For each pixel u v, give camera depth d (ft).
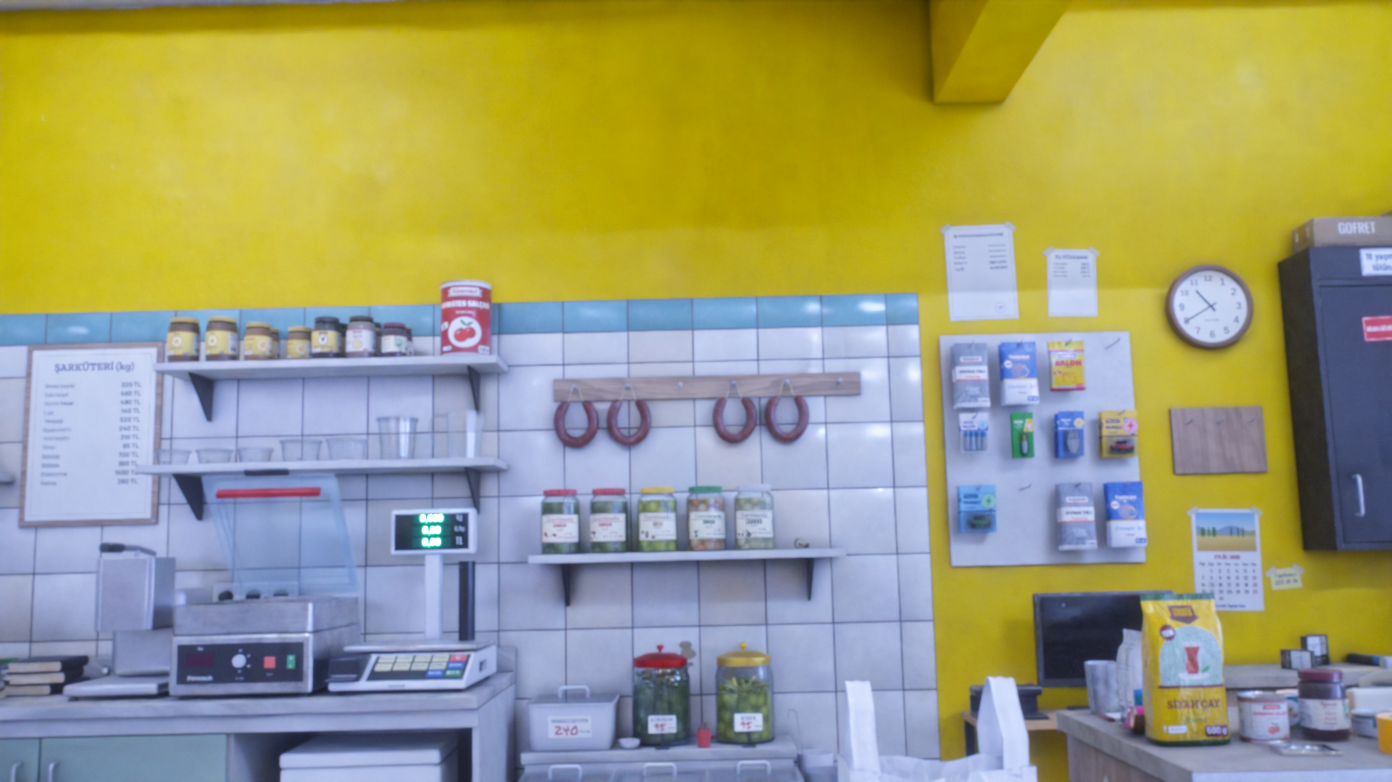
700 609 11.622
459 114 12.312
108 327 12.018
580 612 11.621
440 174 12.226
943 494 11.769
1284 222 12.125
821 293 12.045
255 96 12.346
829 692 11.514
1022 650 11.564
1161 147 12.235
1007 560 11.641
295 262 12.108
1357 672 10.657
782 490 11.776
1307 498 11.574
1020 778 5.631
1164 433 11.841
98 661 11.526
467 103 12.327
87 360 11.940
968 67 11.366
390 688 9.842
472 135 12.281
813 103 12.313
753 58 12.380
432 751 9.830
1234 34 12.395
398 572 11.680
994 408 11.842
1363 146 12.229
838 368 11.933
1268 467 11.792
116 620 10.132
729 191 12.191
